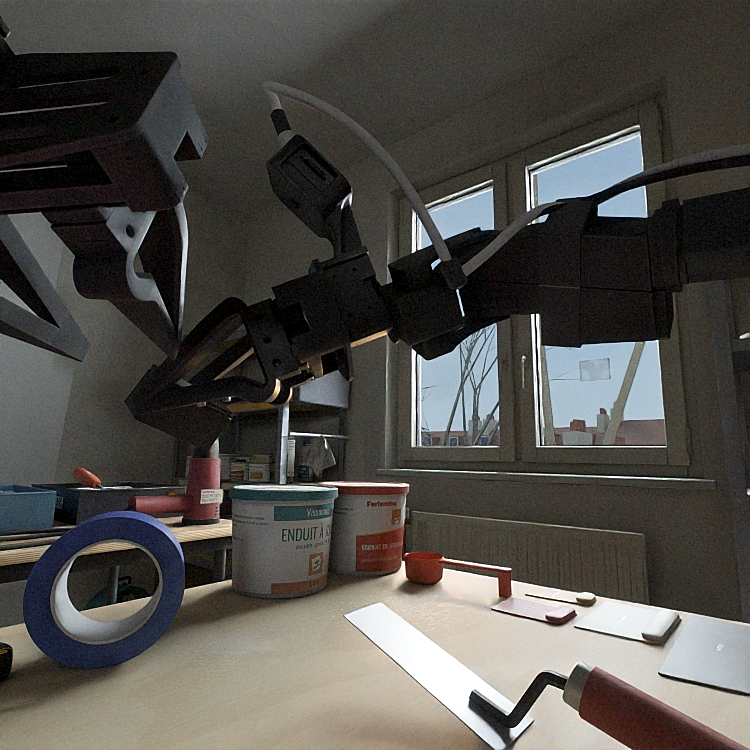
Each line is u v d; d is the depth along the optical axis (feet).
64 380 7.397
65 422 7.355
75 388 7.505
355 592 2.034
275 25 5.807
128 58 0.479
